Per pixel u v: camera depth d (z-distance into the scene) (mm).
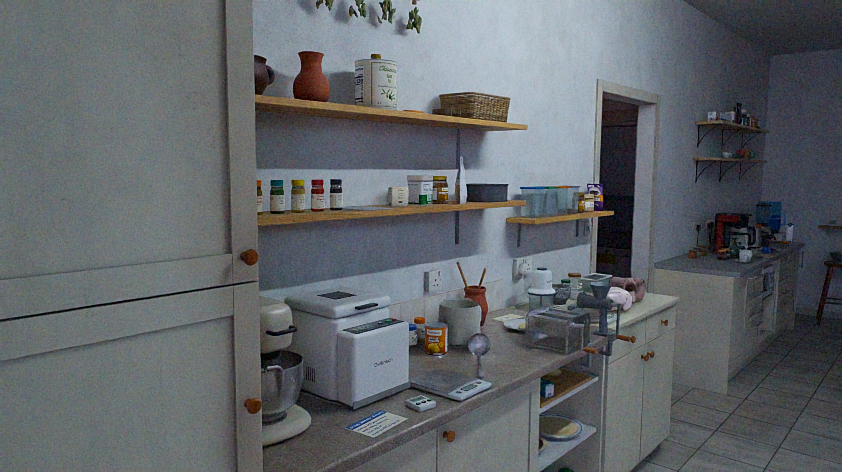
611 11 3766
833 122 6538
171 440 1185
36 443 1006
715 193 5686
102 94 1042
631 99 4141
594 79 3663
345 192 2235
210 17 1179
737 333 4495
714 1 4692
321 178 2146
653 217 4522
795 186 6815
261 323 1527
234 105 1224
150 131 1109
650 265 4549
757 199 6916
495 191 2608
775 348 5533
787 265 5666
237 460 1293
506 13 2920
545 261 3383
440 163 2633
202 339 1218
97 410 1076
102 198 1055
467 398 1870
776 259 5095
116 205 1074
